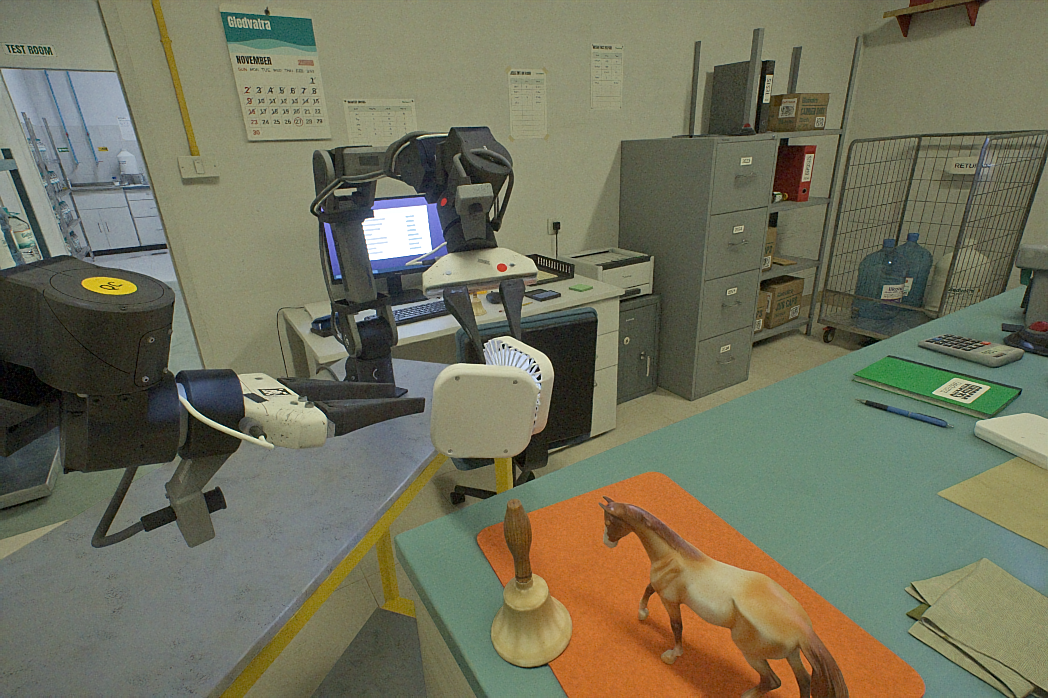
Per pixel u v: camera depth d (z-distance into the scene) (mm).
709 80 3154
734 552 643
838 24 3594
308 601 605
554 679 506
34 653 537
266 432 352
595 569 625
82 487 2413
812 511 711
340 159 815
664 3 2838
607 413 2586
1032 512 697
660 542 477
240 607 575
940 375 1040
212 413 345
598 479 792
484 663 524
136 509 739
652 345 2940
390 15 2176
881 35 3713
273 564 631
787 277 3711
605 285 2441
